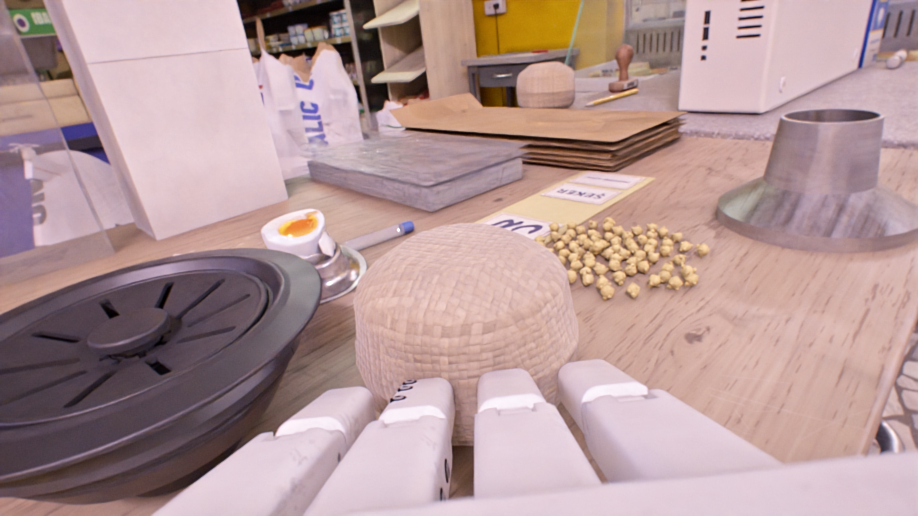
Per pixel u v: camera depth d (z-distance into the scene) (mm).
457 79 3324
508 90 3442
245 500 58
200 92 371
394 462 64
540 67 666
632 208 325
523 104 690
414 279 131
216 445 131
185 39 356
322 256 258
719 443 58
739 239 264
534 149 451
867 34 773
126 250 358
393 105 1147
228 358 120
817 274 223
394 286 133
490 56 3211
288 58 1350
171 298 168
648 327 199
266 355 121
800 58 585
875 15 762
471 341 122
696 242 267
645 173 394
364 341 137
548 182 400
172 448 114
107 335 139
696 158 417
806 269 228
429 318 123
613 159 403
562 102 672
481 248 142
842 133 238
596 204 336
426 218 351
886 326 183
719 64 557
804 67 603
